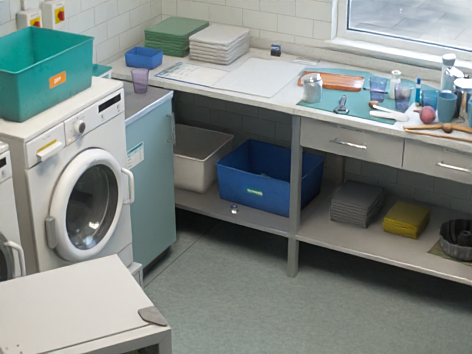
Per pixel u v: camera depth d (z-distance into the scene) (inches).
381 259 157.43
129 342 97.29
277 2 174.58
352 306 160.28
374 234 164.56
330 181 183.81
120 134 139.00
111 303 103.45
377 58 168.58
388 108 152.14
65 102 128.89
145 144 155.69
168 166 164.62
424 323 155.11
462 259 156.21
